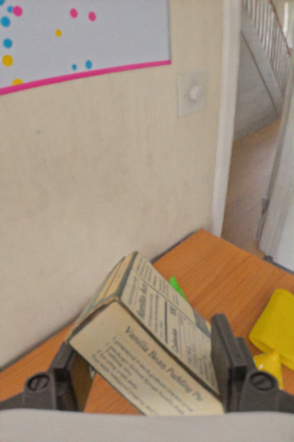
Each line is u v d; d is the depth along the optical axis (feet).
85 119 1.284
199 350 0.418
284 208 4.877
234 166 9.506
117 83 1.315
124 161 1.570
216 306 1.743
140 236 1.990
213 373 0.389
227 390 0.307
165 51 1.407
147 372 0.347
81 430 0.189
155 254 2.241
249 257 2.078
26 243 1.351
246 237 6.264
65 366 0.323
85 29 1.065
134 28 1.222
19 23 0.883
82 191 1.455
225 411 0.315
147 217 1.950
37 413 0.207
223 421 0.187
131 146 1.558
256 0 8.659
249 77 10.398
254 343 1.469
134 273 0.485
